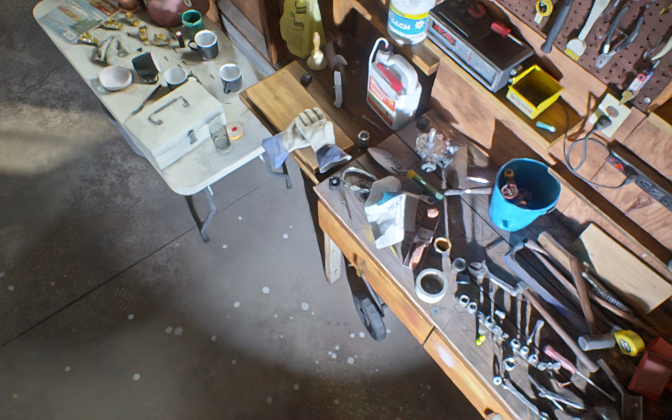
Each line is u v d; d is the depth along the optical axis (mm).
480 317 1758
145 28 2521
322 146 2011
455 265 1816
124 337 2654
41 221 2920
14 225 2907
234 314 2710
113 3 2616
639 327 1730
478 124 1974
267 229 2923
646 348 1712
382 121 2157
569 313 1770
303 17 2425
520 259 1859
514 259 1835
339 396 2547
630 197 1610
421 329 1900
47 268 2804
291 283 2787
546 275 1835
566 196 1823
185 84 2246
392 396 2552
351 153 2086
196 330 2672
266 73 3367
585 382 1684
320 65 2260
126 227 2913
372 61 2295
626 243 1734
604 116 1478
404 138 2074
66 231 2896
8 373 2579
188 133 2177
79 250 2850
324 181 1981
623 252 1738
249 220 2945
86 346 2634
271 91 2164
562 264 1839
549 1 1432
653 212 1577
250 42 3403
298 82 2236
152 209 2963
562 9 1386
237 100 2387
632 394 1674
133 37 2529
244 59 2491
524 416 1636
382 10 2070
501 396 1658
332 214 1994
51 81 3330
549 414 1640
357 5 2094
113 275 2792
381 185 1927
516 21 1568
